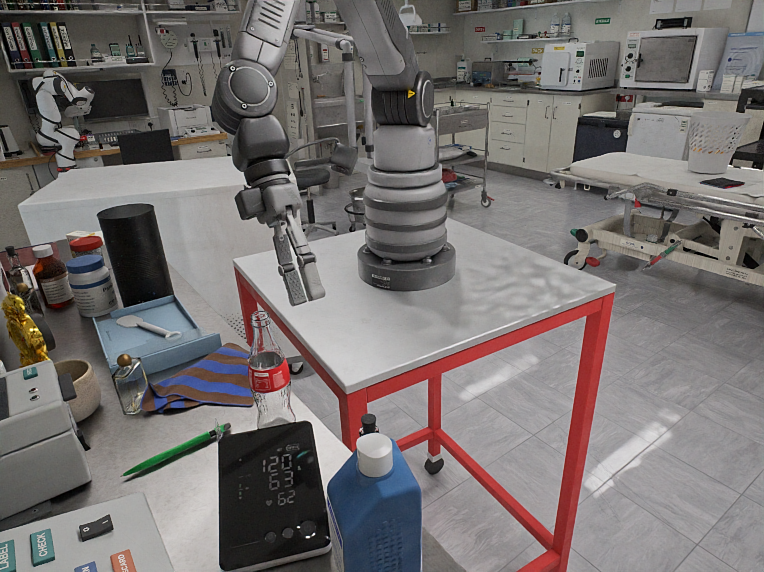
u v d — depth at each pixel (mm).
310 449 585
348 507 421
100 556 485
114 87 4281
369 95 1129
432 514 1655
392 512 409
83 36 4187
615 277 3231
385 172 930
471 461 1580
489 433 1987
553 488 1732
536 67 5542
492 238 1229
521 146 5541
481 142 5989
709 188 2569
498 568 1476
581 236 3199
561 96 4986
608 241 3127
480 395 2203
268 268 1112
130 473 619
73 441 582
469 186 4540
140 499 559
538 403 2140
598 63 4848
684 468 1789
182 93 4610
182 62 4666
